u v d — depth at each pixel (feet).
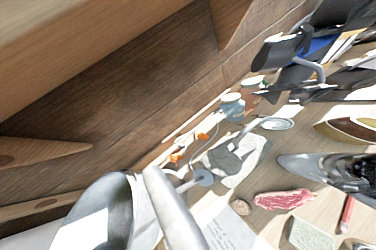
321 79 0.577
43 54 0.258
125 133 1.000
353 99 0.887
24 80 0.307
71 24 0.228
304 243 0.538
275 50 0.520
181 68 0.899
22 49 0.209
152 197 0.271
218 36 0.875
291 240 0.561
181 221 0.216
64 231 0.651
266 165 0.876
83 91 0.611
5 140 0.512
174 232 0.199
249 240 0.642
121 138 1.015
